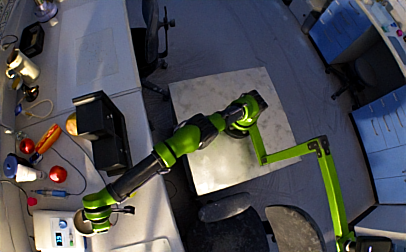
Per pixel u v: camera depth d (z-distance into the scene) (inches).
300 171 63.30
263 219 58.18
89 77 30.51
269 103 37.39
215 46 73.95
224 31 76.65
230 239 36.21
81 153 27.36
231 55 73.37
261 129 35.79
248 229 37.05
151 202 26.48
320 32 70.07
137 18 75.51
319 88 73.49
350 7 50.16
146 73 46.19
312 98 71.70
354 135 69.34
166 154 16.09
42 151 25.41
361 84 76.52
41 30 30.97
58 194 23.77
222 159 33.75
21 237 21.05
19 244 19.98
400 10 40.62
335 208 15.09
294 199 60.55
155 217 25.97
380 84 64.55
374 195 62.63
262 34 78.28
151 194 26.78
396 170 48.88
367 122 60.02
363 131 62.93
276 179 61.95
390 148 50.97
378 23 42.36
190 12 78.40
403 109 42.78
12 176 21.06
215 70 70.83
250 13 81.57
